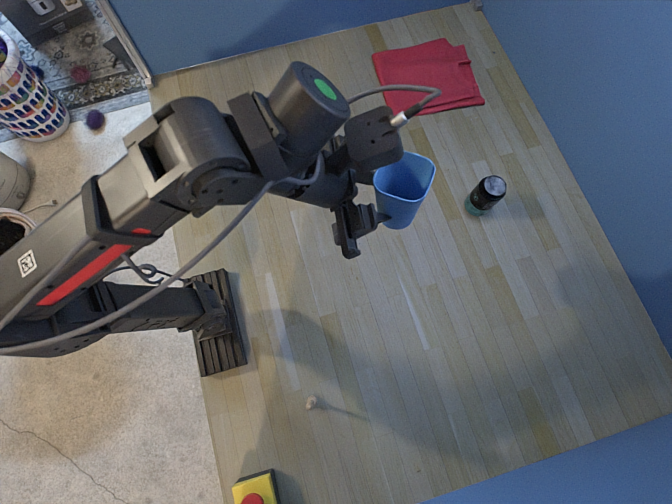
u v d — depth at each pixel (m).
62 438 1.419
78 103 1.876
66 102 1.879
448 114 0.906
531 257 0.798
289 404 0.717
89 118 1.792
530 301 0.770
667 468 0.520
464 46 0.955
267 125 0.280
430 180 0.410
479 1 0.991
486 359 0.737
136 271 0.314
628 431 0.685
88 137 1.815
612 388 0.718
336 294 0.779
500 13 0.936
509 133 0.889
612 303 0.767
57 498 1.358
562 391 0.718
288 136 0.287
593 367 0.730
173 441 1.413
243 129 0.277
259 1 0.845
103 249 0.283
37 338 0.322
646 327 0.751
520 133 0.889
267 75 0.947
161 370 1.490
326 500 0.669
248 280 0.790
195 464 1.389
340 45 0.973
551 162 0.865
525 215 0.827
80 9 1.967
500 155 0.872
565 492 0.546
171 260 1.625
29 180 1.740
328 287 0.784
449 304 0.770
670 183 0.642
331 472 0.682
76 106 1.871
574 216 0.825
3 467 1.389
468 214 0.829
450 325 0.758
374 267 0.795
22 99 1.557
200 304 0.583
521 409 0.709
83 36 2.007
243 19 0.876
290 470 0.684
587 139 0.788
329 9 0.916
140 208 0.266
